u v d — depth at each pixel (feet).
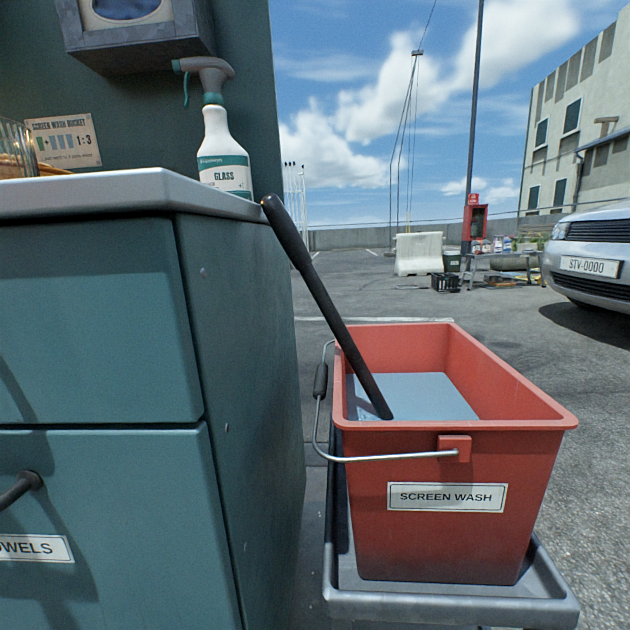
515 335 8.047
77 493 0.870
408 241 19.244
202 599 0.949
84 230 0.664
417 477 1.019
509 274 17.607
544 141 46.221
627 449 3.871
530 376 5.853
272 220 1.288
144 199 0.598
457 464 0.991
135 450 0.813
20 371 0.773
